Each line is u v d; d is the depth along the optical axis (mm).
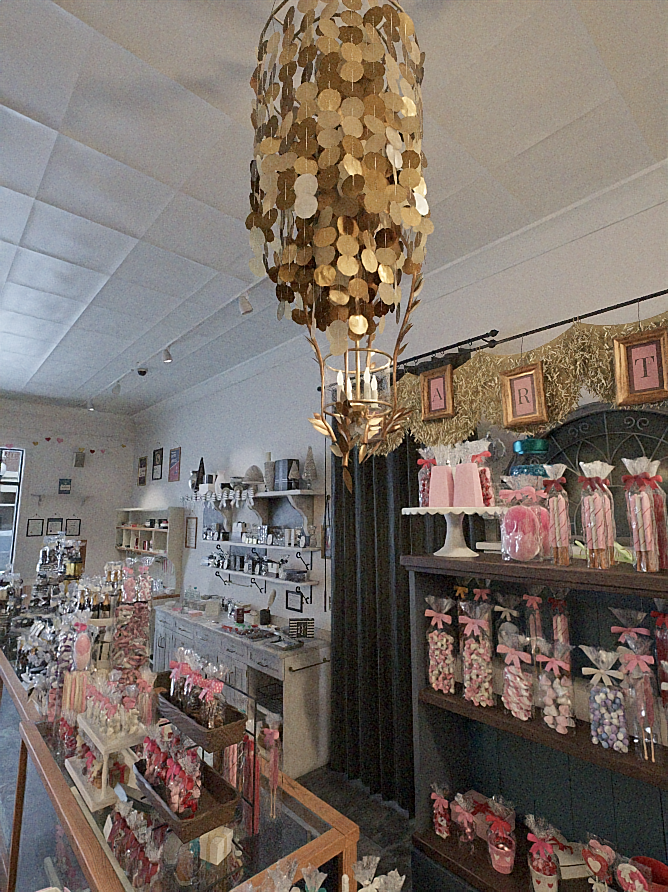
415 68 875
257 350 4749
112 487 7610
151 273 3243
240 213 2608
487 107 1931
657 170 2241
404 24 853
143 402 6913
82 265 3134
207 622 4443
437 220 2676
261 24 1604
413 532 3071
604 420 2384
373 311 988
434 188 2405
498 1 1534
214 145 2118
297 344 4443
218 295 3568
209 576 5438
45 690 2197
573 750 1183
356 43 785
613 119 1991
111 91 1855
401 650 3110
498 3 1539
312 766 3479
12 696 2448
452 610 1735
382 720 3134
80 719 1633
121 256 3029
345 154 811
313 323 884
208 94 1868
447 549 1629
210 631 4206
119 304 3726
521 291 2824
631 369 1573
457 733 1670
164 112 1950
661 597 1064
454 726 1663
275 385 4785
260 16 1581
